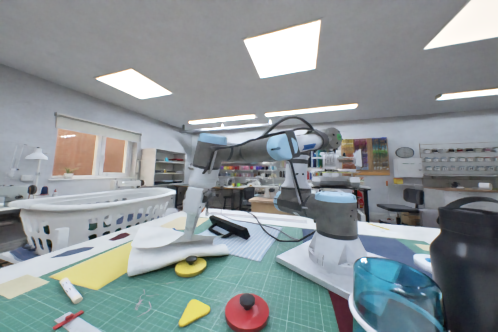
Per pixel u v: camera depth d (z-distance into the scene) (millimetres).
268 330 234
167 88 2261
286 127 3973
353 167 3415
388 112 3083
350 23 1254
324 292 309
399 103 2682
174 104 2799
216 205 4325
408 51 1537
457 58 1625
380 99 2542
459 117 3001
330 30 1317
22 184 1884
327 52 1559
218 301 285
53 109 2130
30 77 1954
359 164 1956
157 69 1841
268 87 2211
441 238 214
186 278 346
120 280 338
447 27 1272
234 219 769
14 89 1844
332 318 254
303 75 1931
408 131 3217
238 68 1811
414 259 405
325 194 394
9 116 1809
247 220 772
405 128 3237
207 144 338
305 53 1563
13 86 1838
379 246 501
